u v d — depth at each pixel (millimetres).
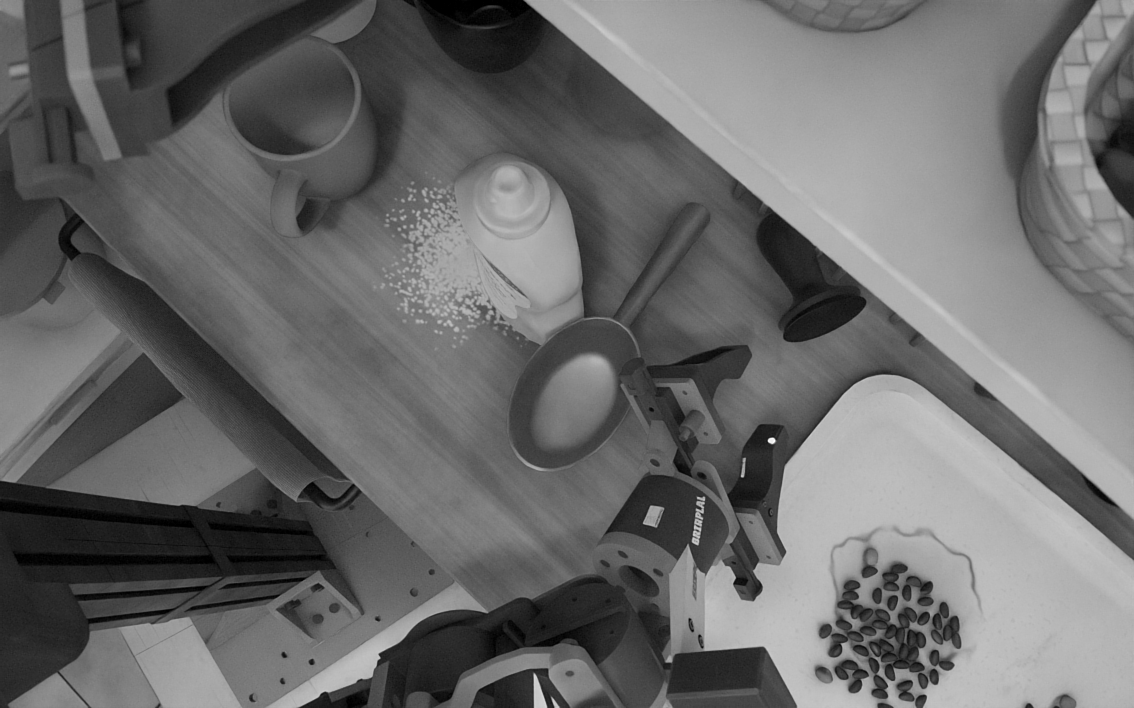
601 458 632
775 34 267
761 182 267
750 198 670
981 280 253
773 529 537
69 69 167
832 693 600
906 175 258
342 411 638
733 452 634
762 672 377
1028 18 269
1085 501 628
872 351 648
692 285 657
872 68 265
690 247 662
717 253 662
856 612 605
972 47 266
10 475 1126
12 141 179
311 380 642
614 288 656
